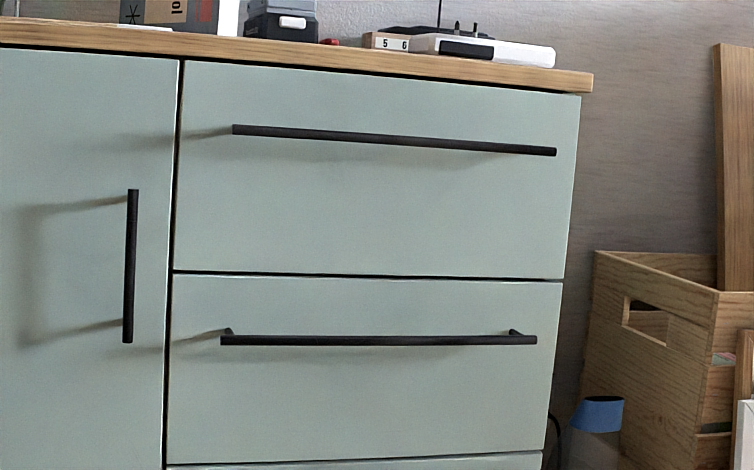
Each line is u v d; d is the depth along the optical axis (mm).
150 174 854
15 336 837
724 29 1391
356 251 925
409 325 954
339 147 905
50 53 811
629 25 1339
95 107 830
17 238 825
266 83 874
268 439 926
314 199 905
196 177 867
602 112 1346
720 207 1361
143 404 882
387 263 937
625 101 1355
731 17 1392
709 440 1087
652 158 1383
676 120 1387
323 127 897
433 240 948
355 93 902
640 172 1380
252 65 869
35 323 841
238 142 874
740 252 1355
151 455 892
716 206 1432
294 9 1033
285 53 873
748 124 1376
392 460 974
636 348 1223
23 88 808
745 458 1030
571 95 973
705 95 1397
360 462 962
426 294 955
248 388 912
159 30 838
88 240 845
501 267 976
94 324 858
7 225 821
